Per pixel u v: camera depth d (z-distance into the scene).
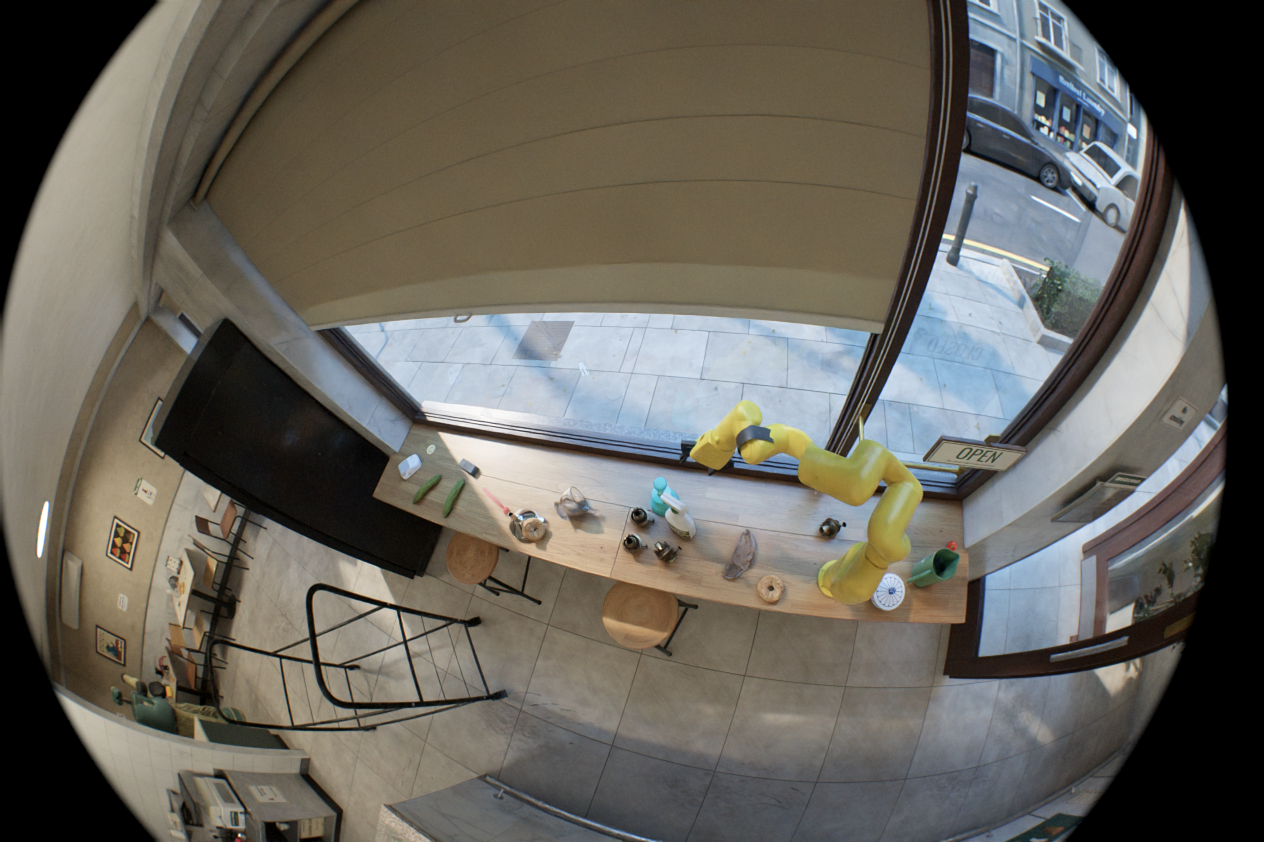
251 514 3.278
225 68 0.178
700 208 0.529
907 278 0.472
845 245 0.489
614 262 0.677
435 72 0.388
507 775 1.542
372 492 1.923
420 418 1.871
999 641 1.152
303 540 2.826
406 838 0.736
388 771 1.592
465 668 1.960
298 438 1.458
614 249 0.650
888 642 1.460
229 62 0.171
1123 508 0.912
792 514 1.229
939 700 1.155
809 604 1.056
